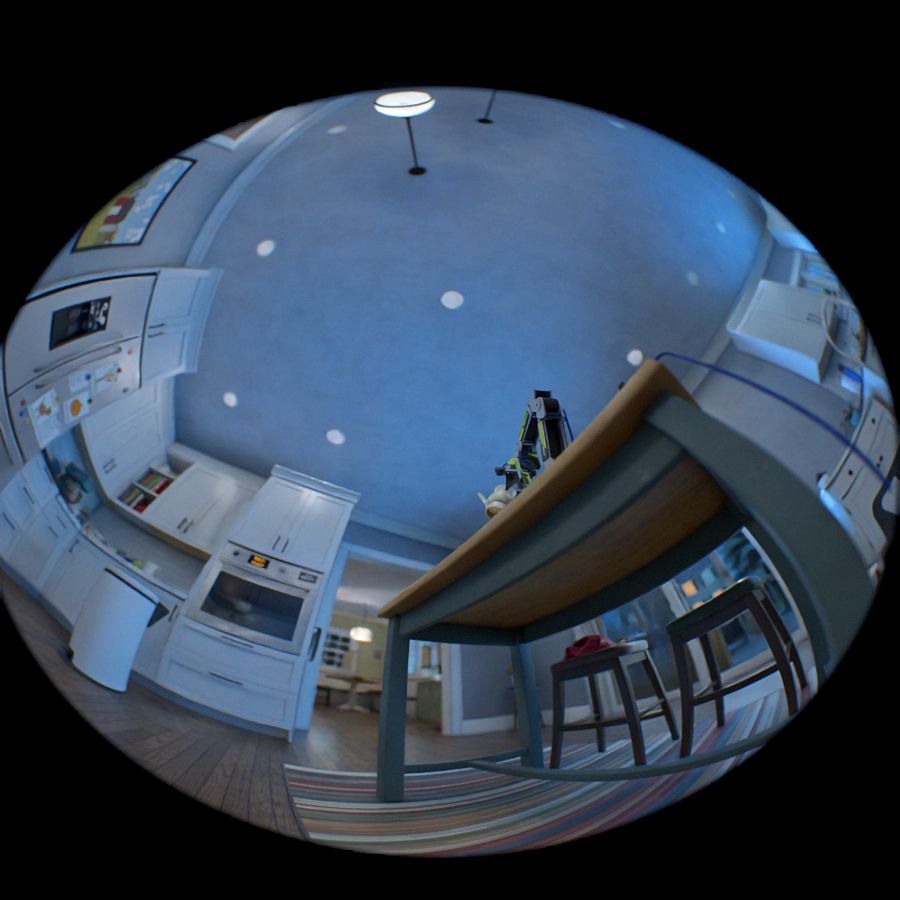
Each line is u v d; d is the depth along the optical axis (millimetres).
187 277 862
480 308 1711
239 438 2451
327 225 1164
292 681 1005
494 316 1751
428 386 2156
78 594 480
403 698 591
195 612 1029
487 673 2071
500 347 1922
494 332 1840
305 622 1389
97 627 312
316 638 1558
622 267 1325
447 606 642
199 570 1673
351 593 4849
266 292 1508
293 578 1611
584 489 436
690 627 469
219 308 1520
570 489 458
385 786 249
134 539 1426
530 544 497
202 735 279
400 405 2271
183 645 813
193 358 1510
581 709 1326
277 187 749
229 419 2292
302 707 1164
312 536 1989
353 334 1839
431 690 2708
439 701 2427
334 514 2287
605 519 370
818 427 595
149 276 538
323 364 1996
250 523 1779
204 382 1988
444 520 3263
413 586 753
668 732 336
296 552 1800
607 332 1757
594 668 655
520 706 692
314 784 216
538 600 808
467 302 1681
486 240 1317
